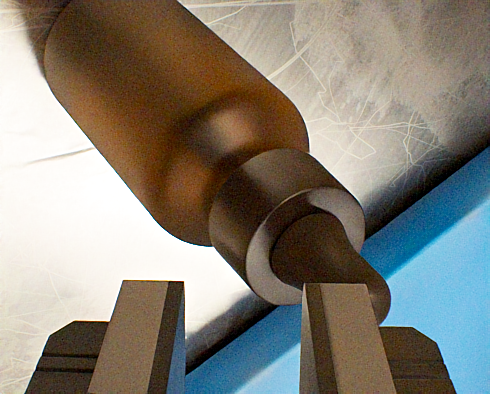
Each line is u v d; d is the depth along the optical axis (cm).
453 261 34.0
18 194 29.0
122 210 30.5
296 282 21.2
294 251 21.1
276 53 30.4
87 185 29.7
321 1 30.3
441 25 32.3
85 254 30.7
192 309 33.1
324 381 11.4
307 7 30.2
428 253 33.4
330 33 30.8
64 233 30.1
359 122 32.6
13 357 31.2
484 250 34.4
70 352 13.1
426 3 31.7
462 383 36.7
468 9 32.5
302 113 31.6
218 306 33.4
